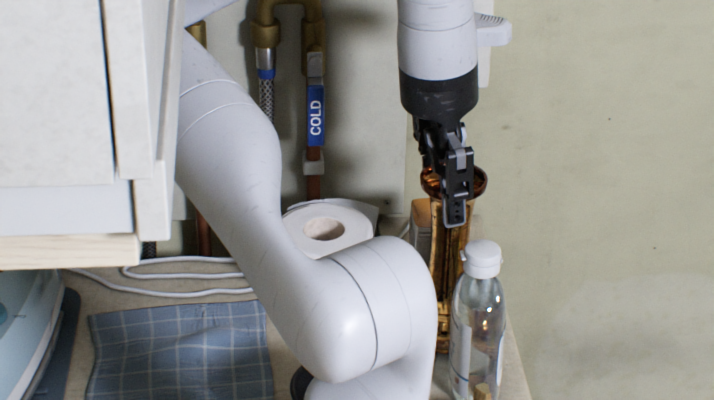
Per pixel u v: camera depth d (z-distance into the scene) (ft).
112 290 5.150
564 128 5.439
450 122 4.299
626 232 5.723
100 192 2.467
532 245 5.723
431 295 3.359
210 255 5.471
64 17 2.165
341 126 5.306
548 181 5.564
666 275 5.854
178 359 4.799
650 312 5.953
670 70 5.337
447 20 4.113
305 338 3.299
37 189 2.454
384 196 5.487
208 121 3.619
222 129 3.600
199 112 3.639
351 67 5.176
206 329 4.926
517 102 5.362
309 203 5.104
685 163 5.565
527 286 5.833
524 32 5.206
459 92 4.252
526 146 5.470
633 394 6.191
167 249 5.605
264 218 3.428
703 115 5.453
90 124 2.267
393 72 5.200
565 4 5.157
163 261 5.297
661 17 5.214
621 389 6.170
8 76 2.211
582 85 5.344
